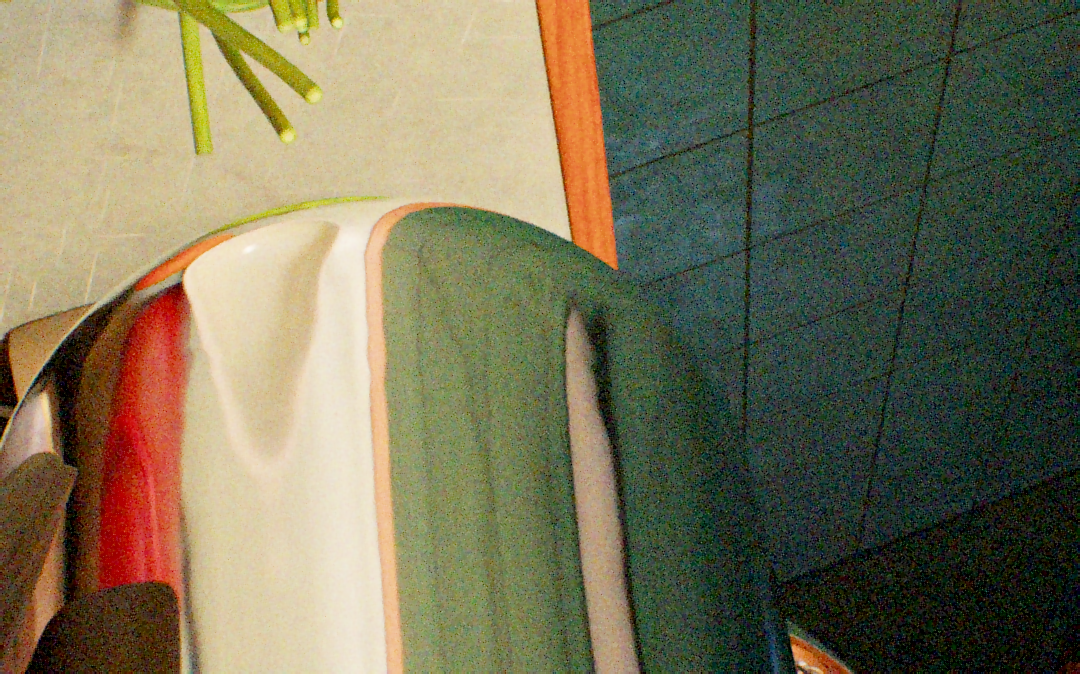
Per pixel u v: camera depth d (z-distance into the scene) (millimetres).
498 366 114
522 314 121
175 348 118
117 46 497
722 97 2146
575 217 661
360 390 109
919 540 3914
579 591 96
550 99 595
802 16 2062
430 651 88
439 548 96
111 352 123
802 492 3407
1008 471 3745
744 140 2248
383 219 128
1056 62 2362
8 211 540
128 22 490
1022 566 4397
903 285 2781
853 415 3166
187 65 435
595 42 1962
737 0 1990
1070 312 3121
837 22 2098
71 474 99
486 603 92
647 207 2302
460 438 106
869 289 2749
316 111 553
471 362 113
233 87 529
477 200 628
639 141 2163
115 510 106
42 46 486
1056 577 4604
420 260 123
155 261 132
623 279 136
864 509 3626
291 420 107
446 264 123
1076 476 3928
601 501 105
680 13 1973
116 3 482
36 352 584
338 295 119
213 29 366
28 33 480
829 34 2114
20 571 88
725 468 125
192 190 564
